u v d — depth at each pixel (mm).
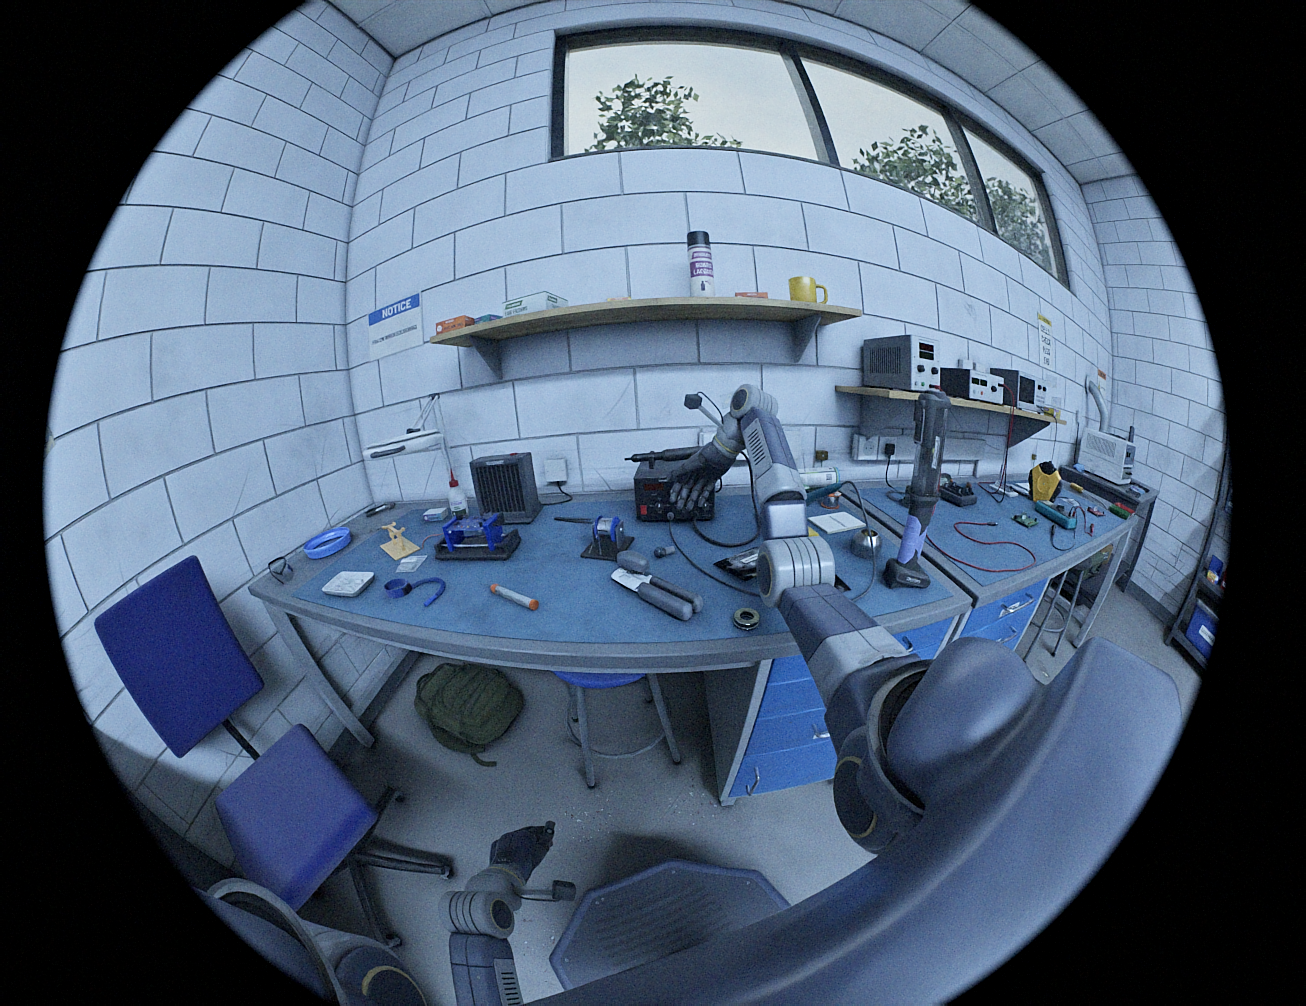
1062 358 714
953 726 84
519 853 265
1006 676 80
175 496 280
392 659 1090
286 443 717
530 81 562
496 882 187
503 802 719
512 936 281
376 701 983
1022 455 945
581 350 967
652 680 763
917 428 402
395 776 711
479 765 843
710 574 593
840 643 236
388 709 998
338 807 295
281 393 671
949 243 690
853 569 553
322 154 420
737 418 556
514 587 594
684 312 811
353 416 1056
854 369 936
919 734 97
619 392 1007
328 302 800
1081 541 375
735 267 853
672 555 681
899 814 82
